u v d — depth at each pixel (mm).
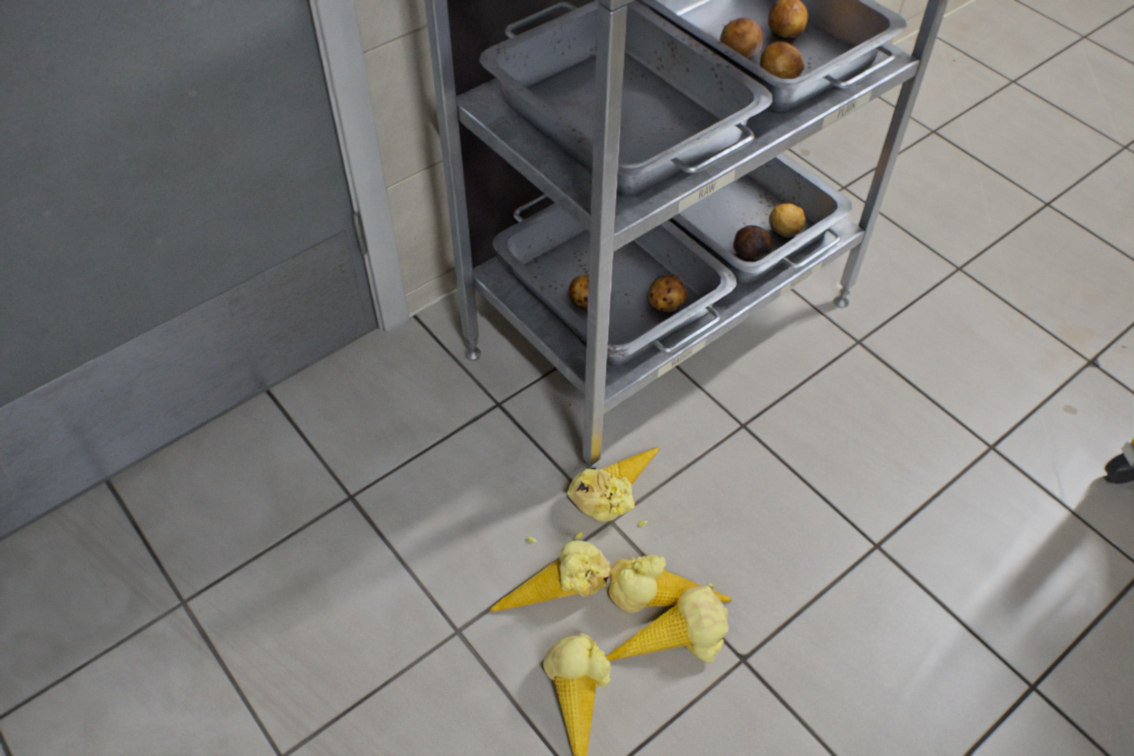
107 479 1647
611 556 1583
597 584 1499
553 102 1398
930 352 1839
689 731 1417
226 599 1533
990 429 1735
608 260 1263
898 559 1582
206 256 1488
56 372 1443
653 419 1744
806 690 1453
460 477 1669
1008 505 1643
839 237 1645
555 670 1407
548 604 1533
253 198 1477
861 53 1367
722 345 1845
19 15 1100
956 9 2510
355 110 1475
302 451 1698
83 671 1461
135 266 1417
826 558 1583
